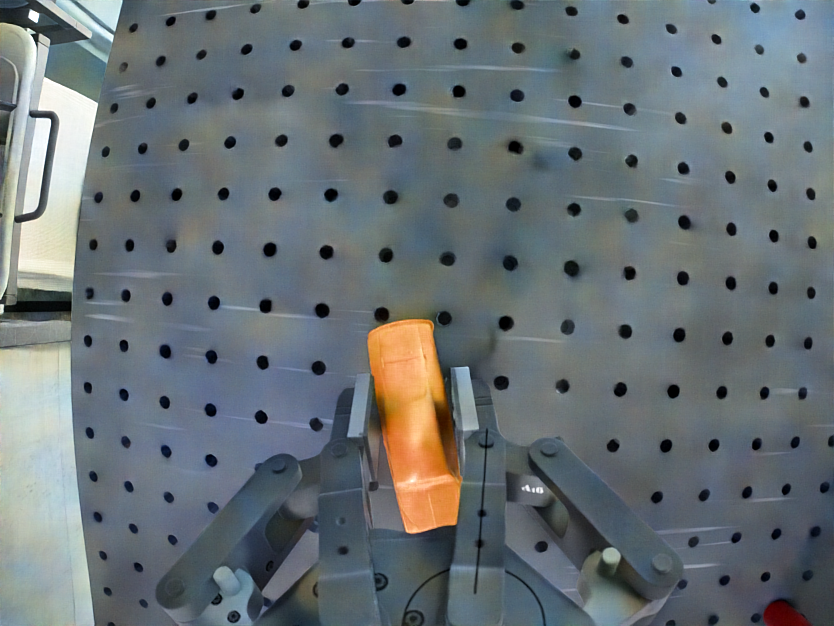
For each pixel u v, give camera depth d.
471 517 0.107
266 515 0.118
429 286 0.193
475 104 0.191
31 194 0.359
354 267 0.195
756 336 0.183
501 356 0.191
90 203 0.205
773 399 0.182
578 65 0.187
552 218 0.189
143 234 0.202
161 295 0.202
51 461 0.567
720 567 0.184
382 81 0.193
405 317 0.194
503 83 0.190
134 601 0.206
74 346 0.206
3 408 0.481
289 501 0.131
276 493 0.123
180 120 0.200
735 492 0.184
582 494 0.116
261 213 0.198
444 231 0.192
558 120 0.188
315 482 0.133
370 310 0.195
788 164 0.180
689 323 0.185
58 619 0.563
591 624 0.085
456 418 0.152
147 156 0.202
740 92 0.181
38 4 0.295
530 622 0.086
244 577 0.106
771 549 0.182
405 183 0.193
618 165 0.187
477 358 0.192
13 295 0.328
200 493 0.201
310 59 0.196
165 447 0.207
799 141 0.179
